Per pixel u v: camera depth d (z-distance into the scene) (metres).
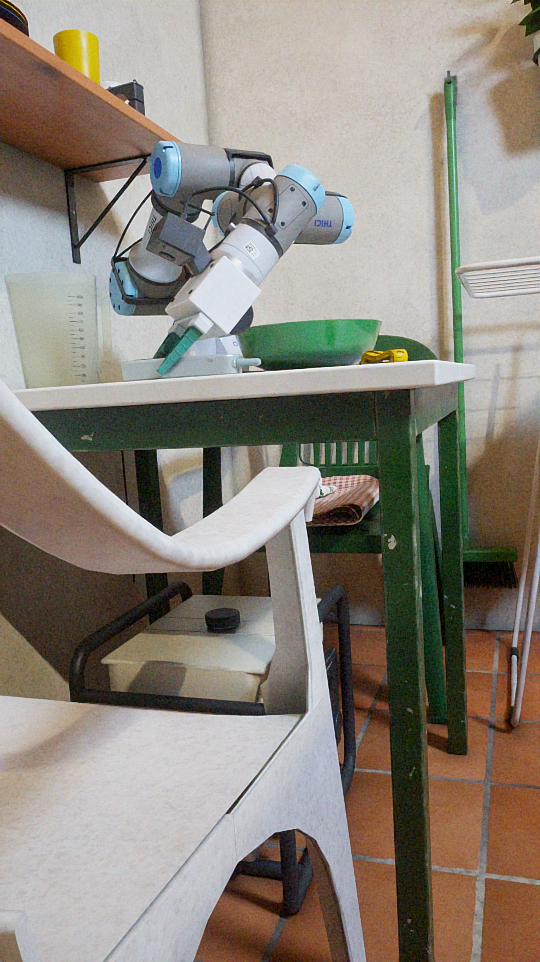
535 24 1.705
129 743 0.641
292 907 0.974
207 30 2.036
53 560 1.347
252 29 1.998
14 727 0.687
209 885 0.468
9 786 0.584
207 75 2.055
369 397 0.723
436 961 0.890
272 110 2.013
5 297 1.232
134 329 1.651
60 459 0.273
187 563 0.346
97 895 0.438
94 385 0.783
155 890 0.427
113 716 0.696
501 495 1.973
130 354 1.632
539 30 1.783
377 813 1.207
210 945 0.940
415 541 0.731
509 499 1.968
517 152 1.839
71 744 0.648
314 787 0.635
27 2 1.299
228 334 0.837
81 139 1.241
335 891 0.667
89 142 1.259
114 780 0.581
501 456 1.958
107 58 1.559
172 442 0.797
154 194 1.108
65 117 1.139
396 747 0.767
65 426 0.836
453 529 1.316
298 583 0.638
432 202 1.919
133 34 1.669
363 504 1.531
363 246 1.990
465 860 1.074
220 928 0.969
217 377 0.738
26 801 0.560
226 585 2.142
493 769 1.317
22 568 1.262
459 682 1.354
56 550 0.317
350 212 0.978
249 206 0.869
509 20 1.800
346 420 0.733
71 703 0.753
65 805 0.551
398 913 0.795
